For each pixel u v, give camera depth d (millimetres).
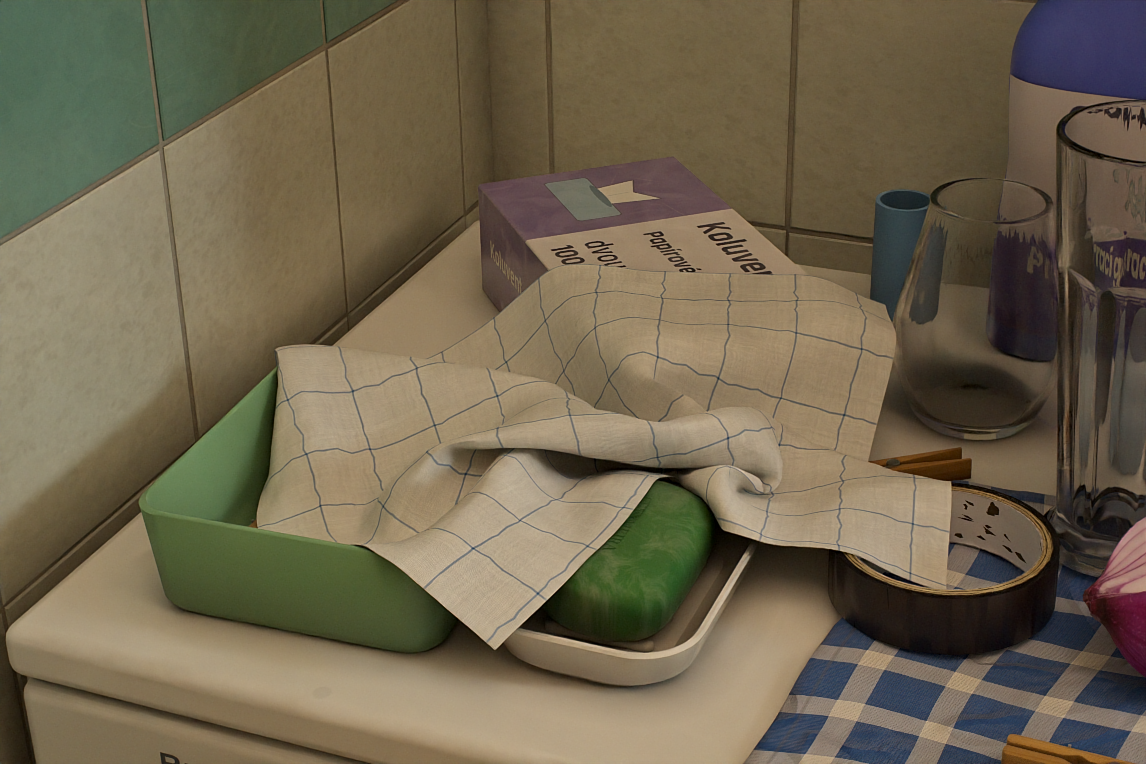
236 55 888
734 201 1134
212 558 741
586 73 1133
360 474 821
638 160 1146
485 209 1000
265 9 905
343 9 975
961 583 772
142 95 822
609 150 1150
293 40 935
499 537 727
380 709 708
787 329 842
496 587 709
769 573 785
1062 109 877
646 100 1126
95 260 809
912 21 1045
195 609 761
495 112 1169
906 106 1067
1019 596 719
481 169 1169
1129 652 691
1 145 739
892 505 777
